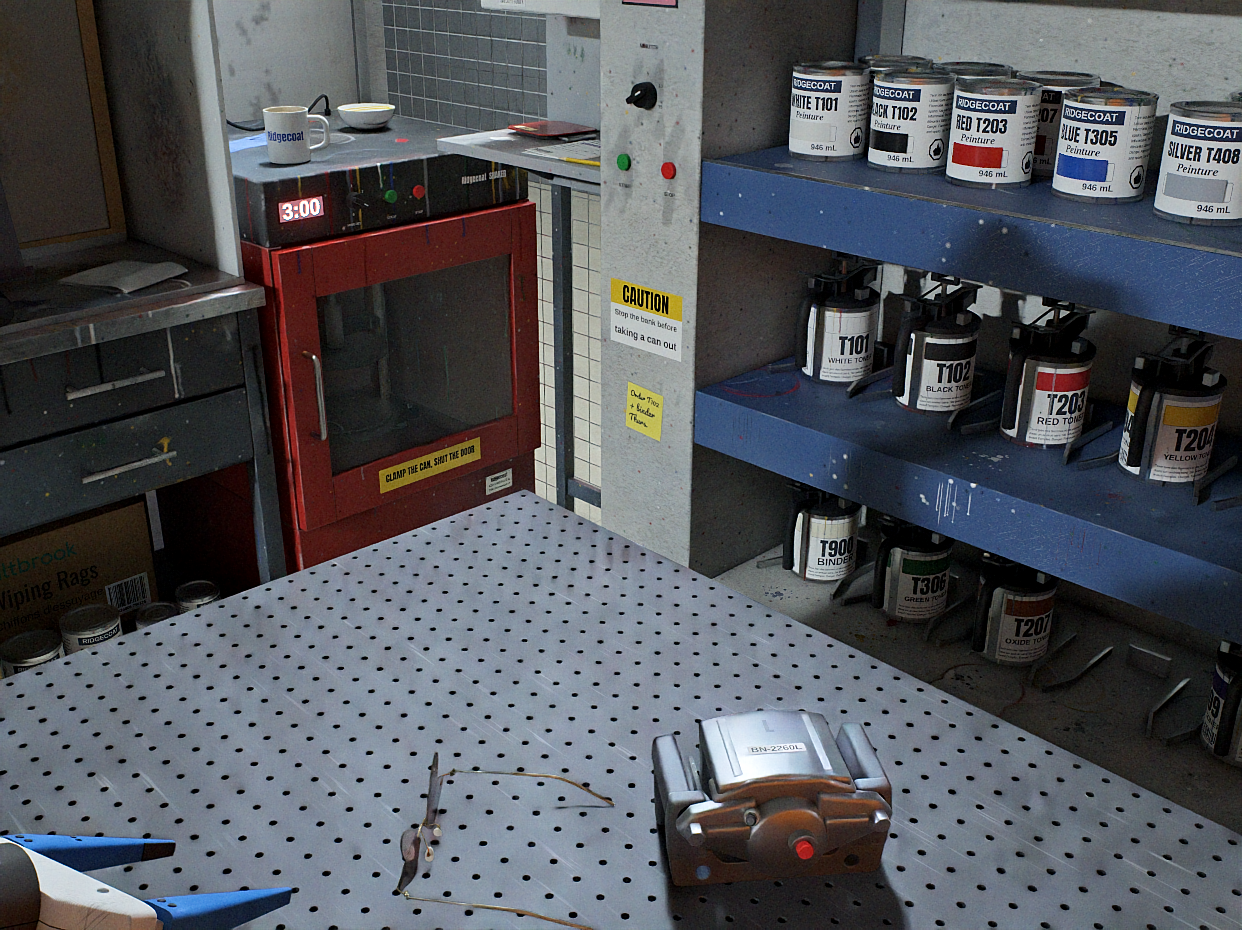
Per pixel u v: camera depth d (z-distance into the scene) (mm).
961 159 1639
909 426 1807
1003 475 1653
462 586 1304
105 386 2129
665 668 1166
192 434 2317
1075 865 929
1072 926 874
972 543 1657
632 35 1820
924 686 1141
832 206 1665
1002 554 1629
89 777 1018
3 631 2494
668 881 913
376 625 1233
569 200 2672
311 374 2417
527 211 2678
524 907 888
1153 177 1706
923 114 1692
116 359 2175
